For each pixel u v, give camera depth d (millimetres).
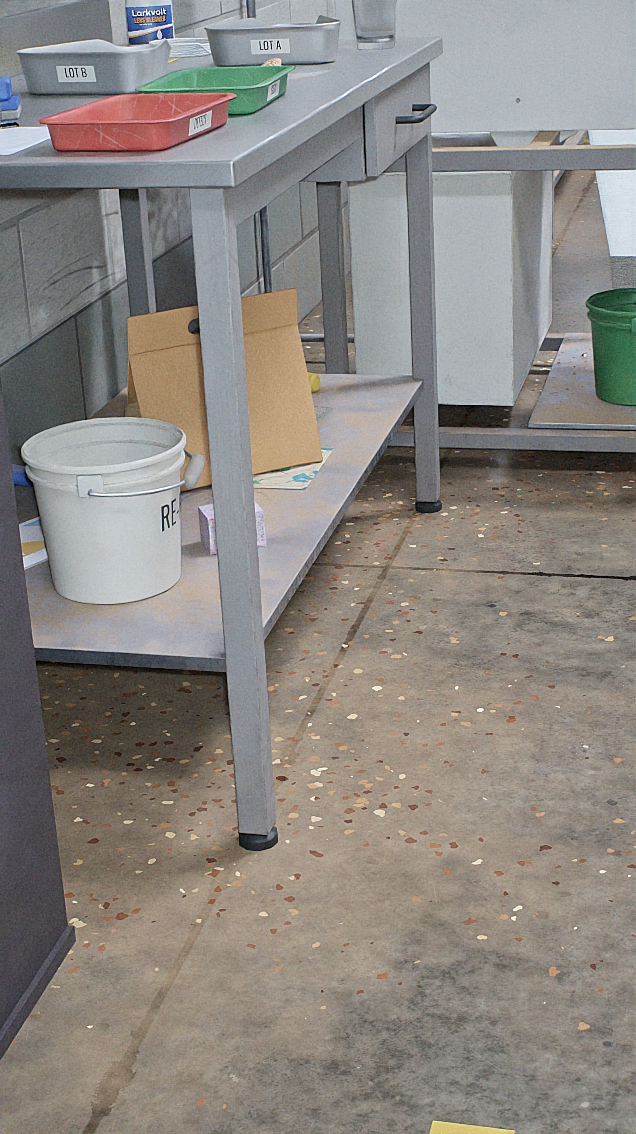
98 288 3213
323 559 3073
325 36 2646
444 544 3110
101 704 2579
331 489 2639
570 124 3364
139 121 1886
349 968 1930
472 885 2073
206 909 2054
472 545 3099
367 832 2198
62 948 1967
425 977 1907
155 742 2457
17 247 2850
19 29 2736
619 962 1915
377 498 3354
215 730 2481
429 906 2036
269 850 2170
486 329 3384
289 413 2718
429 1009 1854
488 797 2265
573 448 3382
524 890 2057
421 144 3010
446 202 3309
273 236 4370
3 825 1812
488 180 3274
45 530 2268
